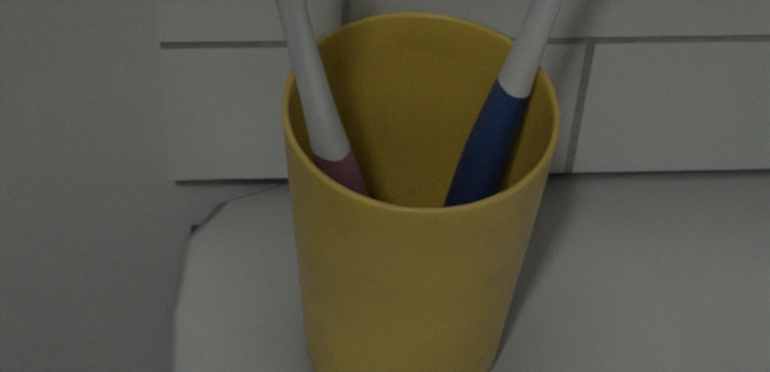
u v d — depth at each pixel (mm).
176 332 587
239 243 606
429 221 486
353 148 556
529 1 569
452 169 565
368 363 545
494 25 575
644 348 589
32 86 591
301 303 592
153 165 623
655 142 621
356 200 486
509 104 515
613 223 620
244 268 600
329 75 529
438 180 570
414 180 572
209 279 596
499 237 504
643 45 586
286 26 456
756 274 610
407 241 494
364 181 568
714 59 593
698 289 605
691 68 596
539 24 498
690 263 611
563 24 577
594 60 590
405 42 533
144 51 583
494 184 534
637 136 618
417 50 536
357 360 547
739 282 607
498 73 531
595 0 570
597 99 603
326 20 568
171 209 641
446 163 564
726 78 600
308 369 577
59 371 706
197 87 586
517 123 520
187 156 610
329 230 504
